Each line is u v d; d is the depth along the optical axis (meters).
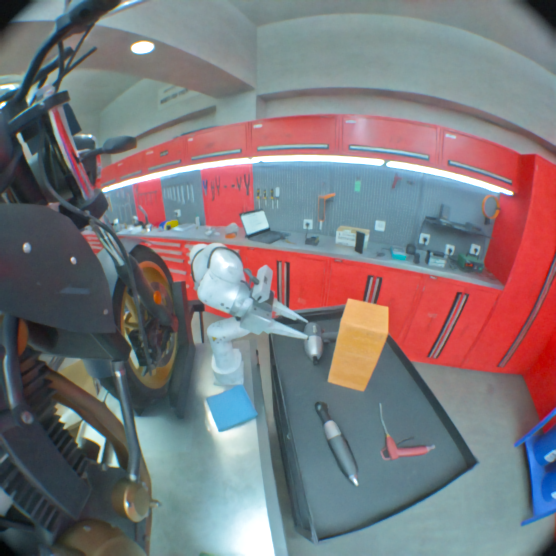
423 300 1.449
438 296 1.383
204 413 0.689
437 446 0.379
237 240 1.873
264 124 1.445
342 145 1.353
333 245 1.732
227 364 0.784
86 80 1.041
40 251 0.123
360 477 0.357
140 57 0.582
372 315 0.524
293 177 1.836
